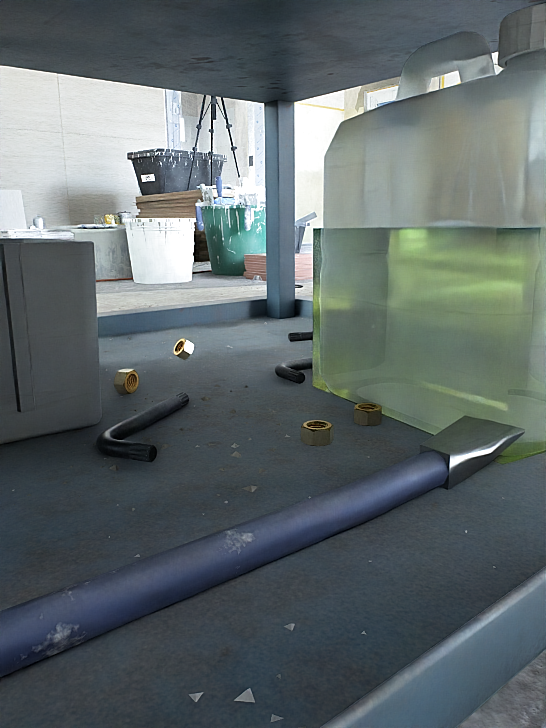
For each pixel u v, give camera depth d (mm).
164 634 193
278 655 183
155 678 175
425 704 145
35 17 460
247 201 2965
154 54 563
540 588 175
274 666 179
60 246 358
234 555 216
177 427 392
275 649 186
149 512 276
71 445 362
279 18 469
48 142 6069
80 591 188
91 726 158
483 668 161
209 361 581
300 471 319
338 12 457
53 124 6069
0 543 250
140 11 450
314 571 227
